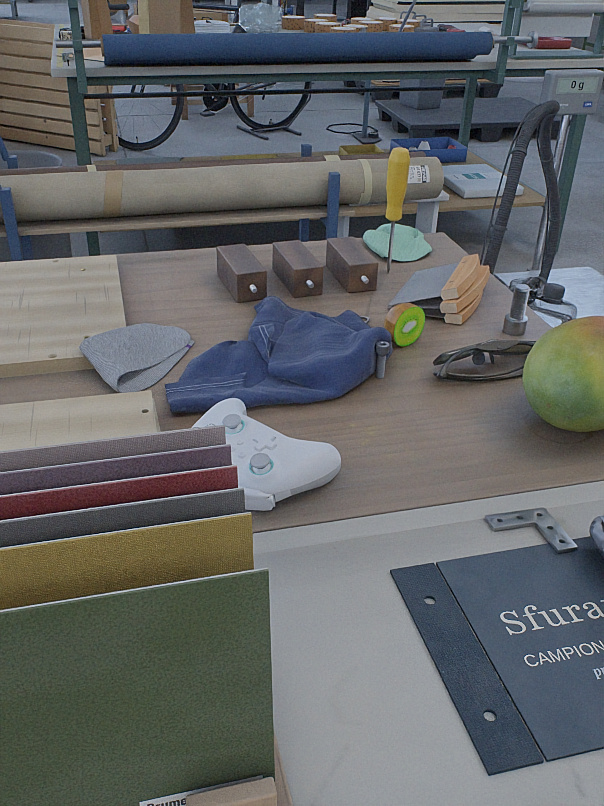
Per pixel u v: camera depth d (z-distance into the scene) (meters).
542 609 0.626
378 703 0.551
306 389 0.887
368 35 2.747
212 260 1.238
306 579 0.651
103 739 0.408
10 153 2.791
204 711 0.417
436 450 0.813
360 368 0.900
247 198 2.382
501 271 3.431
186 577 0.432
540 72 3.143
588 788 0.501
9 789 0.406
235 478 0.464
